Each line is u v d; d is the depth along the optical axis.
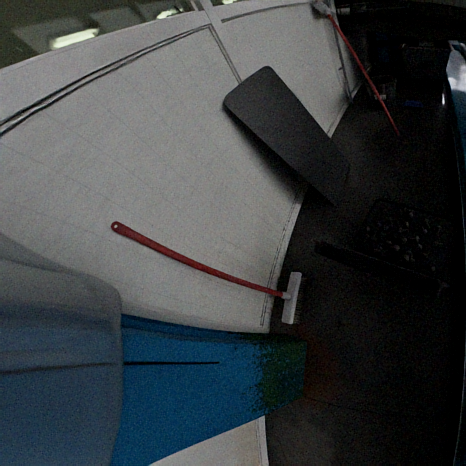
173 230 0.373
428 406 0.735
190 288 0.447
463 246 1.037
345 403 0.747
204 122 0.401
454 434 0.665
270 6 0.362
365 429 0.691
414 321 0.899
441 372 0.798
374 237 0.914
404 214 0.973
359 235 0.951
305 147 0.912
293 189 1.117
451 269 0.991
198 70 0.271
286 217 1.077
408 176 1.244
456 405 0.728
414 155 1.325
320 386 0.779
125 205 0.185
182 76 0.227
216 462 0.281
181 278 0.409
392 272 0.555
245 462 0.416
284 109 0.743
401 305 0.932
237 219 0.694
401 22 1.047
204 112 0.383
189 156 0.386
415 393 0.764
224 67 0.368
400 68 2.108
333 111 1.465
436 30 1.115
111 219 0.150
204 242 0.520
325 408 0.733
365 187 1.224
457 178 1.225
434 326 0.885
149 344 0.154
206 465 0.235
